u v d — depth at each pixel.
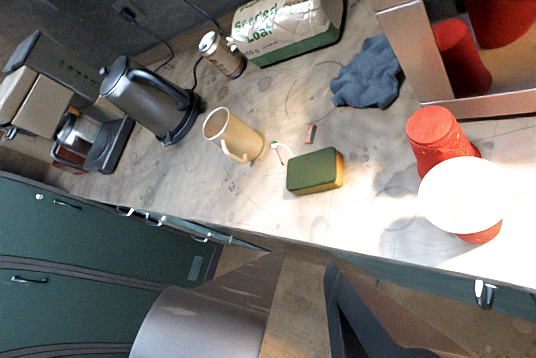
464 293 0.794
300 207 0.563
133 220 1.523
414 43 0.337
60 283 1.301
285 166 0.624
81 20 1.184
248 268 0.093
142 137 1.080
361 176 0.513
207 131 0.653
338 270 0.111
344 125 0.574
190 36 1.054
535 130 0.393
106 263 1.435
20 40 1.492
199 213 0.733
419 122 0.368
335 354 0.099
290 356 1.433
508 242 0.365
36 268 1.240
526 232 0.359
